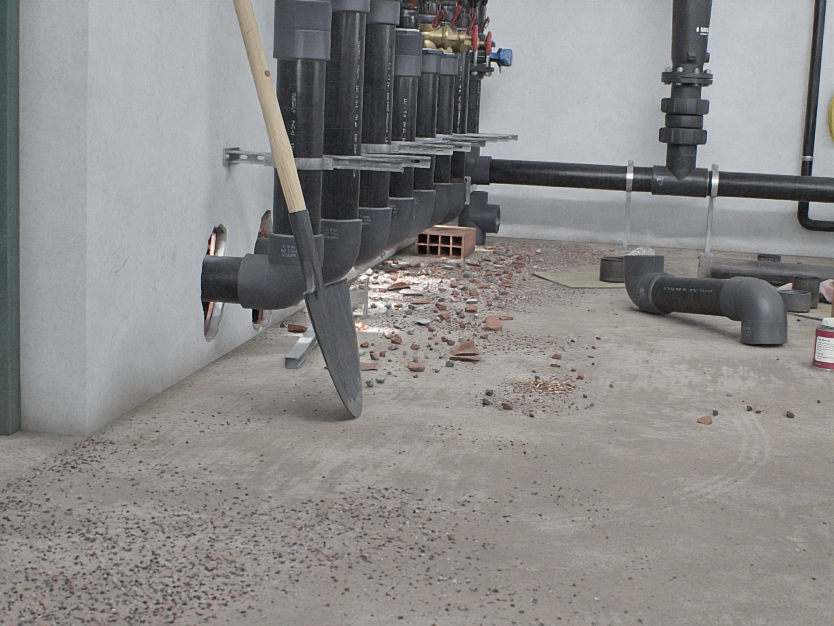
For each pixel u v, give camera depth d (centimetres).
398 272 476.2
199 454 229.7
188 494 206.8
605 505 210.8
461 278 469.2
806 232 593.8
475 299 413.1
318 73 289.4
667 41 591.2
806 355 349.5
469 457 235.7
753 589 176.2
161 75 262.4
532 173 567.7
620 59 596.0
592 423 264.8
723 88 590.2
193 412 258.9
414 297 419.2
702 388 302.4
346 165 306.3
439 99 487.8
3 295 231.3
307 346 313.3
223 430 246.6
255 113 328.4
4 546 179.6
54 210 232.4
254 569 175.8
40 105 229.8
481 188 616.2
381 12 363.4
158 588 167.4
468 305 408.3
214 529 190.6
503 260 524.2
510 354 333.0
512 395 286.8
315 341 325.0
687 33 545.3
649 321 393.7
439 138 453.8
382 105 369.2
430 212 456.2
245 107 319.7
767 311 356.2
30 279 235.3
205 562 177.5
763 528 202.3
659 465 235.8
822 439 259.5
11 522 189.6
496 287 450.0
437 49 448.6
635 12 591.6
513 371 312.3
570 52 599.3
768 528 202.4
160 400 267.8
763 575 181.7
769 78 586.0
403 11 404.3
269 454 231.8
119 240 247.2
